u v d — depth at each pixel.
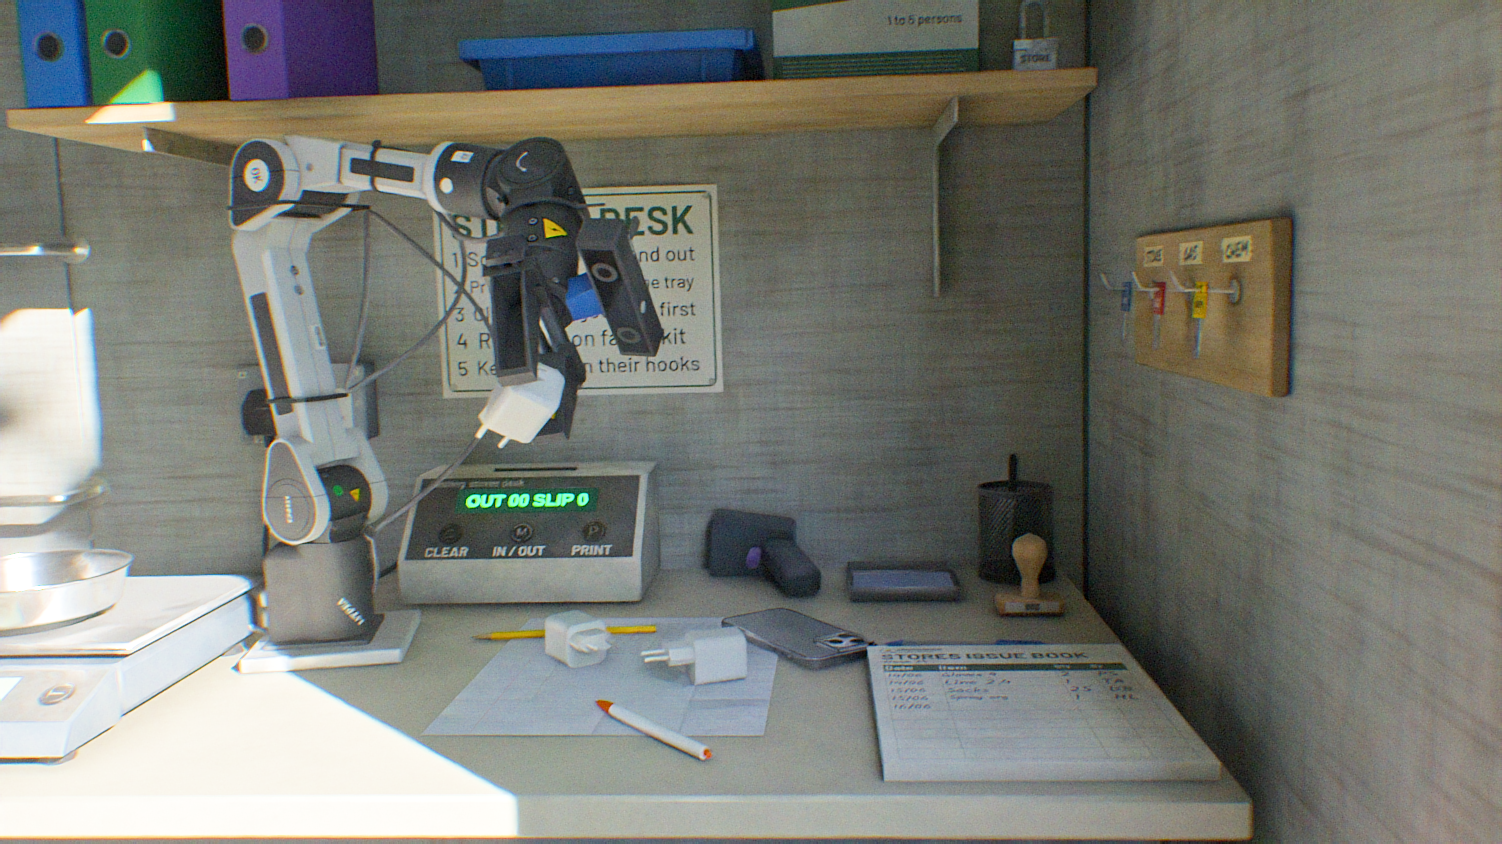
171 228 1.373
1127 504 1.148
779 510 1.365
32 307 1.394
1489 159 0.515
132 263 1.381
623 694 0.947
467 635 1.125
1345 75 0.654
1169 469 1.004
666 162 1.329
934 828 0.747
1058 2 1.284
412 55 1.334
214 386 1.391
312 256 1.366
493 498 1.268
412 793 0.772
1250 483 0.812
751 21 1.307
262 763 0.830
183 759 0.842
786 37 1.173
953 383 1.337
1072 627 1.097
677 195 1.330
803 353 1.343
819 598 1.222
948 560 1.359
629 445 1.368
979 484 1.297
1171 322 0.941
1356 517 0.651
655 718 0.892
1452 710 0.555
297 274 1.077
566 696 0.946
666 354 1.351
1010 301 1.323
